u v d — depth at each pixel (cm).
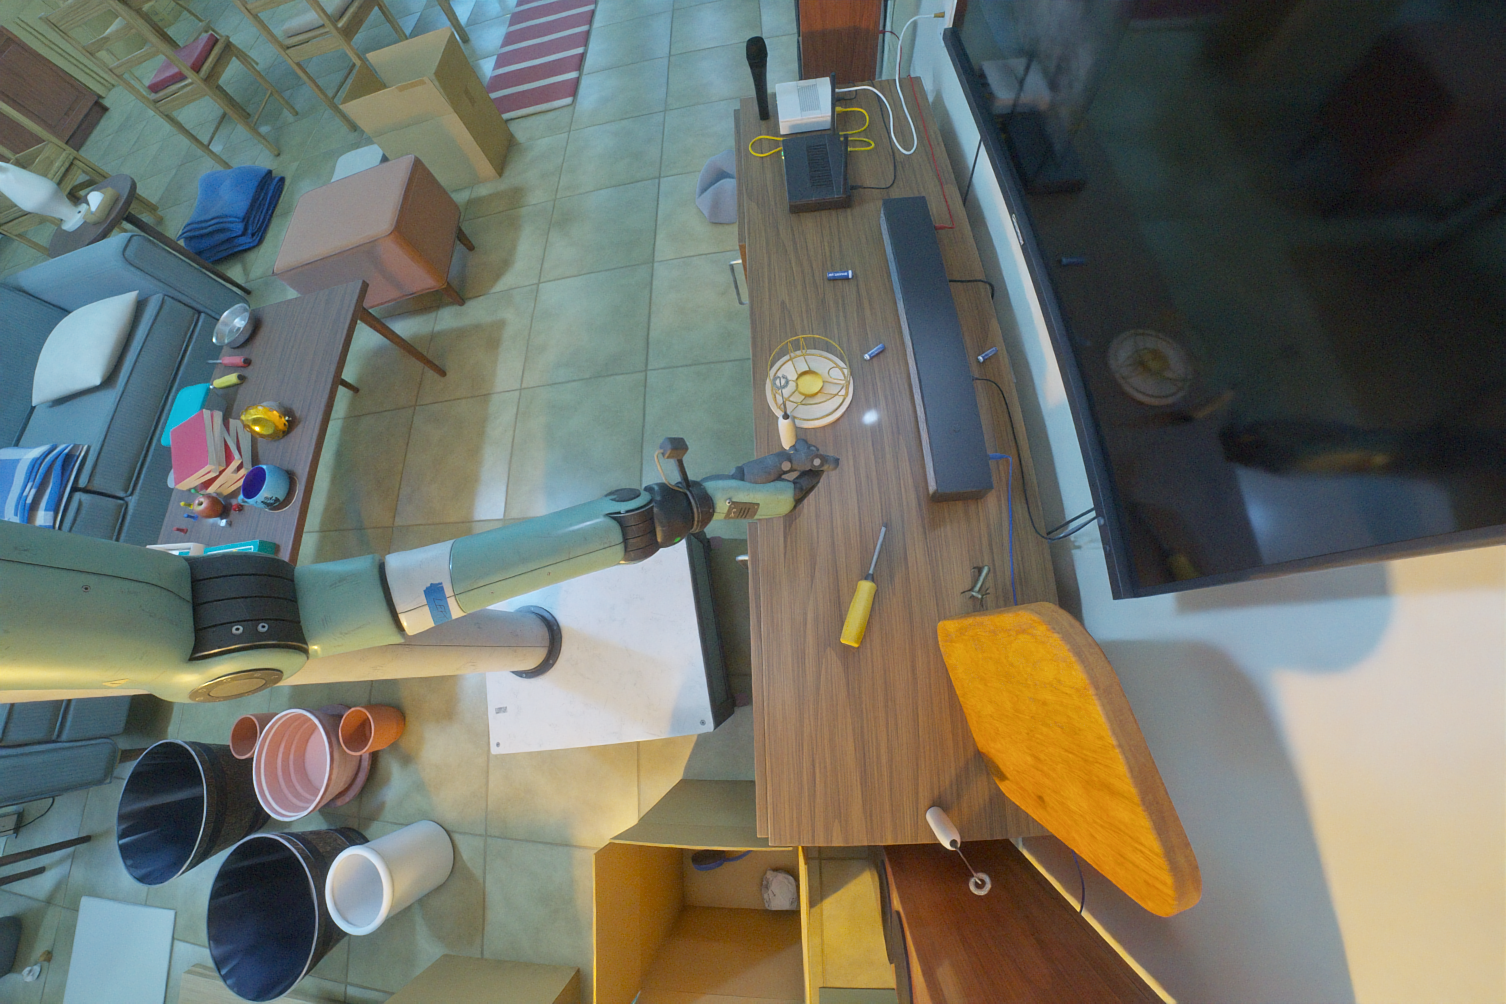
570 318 163.3
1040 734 41.3
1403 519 20.2
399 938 112.7
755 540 80.8
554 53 220.0
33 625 19.4
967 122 96.5
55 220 199.3
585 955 106.3
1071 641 32.5
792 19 200.9
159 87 201.4
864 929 100.3
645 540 53.4
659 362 152.1
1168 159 33.1
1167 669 52.0
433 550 42.9
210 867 125.4
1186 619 48.8
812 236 94.4
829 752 67.5
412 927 113.2
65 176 202.6
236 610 30.0
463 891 114.5
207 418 103.6
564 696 96.7
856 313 87.6
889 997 94.8
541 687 97.9
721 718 99.0
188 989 111.9
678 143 183.3
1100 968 41.1
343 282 147.1
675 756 118.2
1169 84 31.5
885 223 86.7
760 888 105.5
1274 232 25.6
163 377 145.9
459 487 150.4
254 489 104.1
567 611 101.9
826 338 79.0
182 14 371.2
